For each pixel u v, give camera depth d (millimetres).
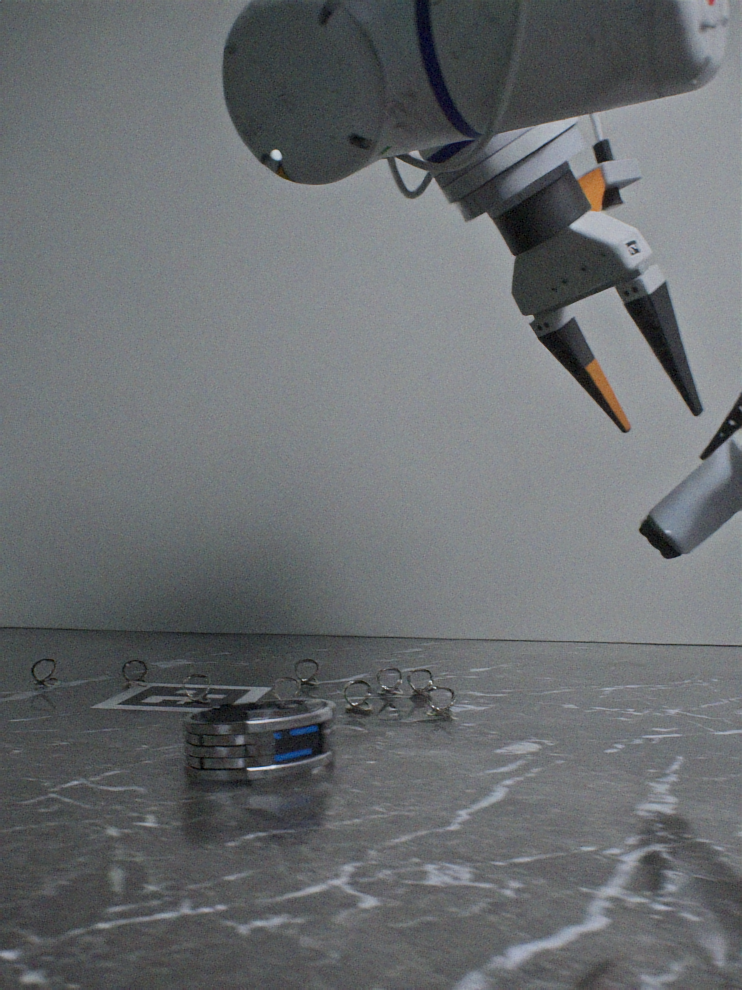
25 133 1072
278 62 508
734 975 273
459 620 1032
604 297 1032
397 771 487
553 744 552
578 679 781
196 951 282
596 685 754
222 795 439
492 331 1038
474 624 1031
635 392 1027
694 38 437
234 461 1050
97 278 1064
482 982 266
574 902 323
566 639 1025
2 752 511
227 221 1057
